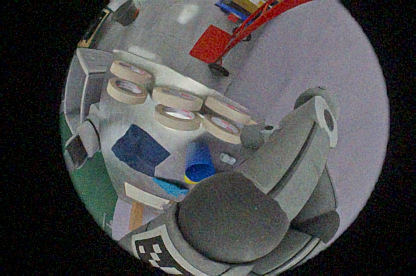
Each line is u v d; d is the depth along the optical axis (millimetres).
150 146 273
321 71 213
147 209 394
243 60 934
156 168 307
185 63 811
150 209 399
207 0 563
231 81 974
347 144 104
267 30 715
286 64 383
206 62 855
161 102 151
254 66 667
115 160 240
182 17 604
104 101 171
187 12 590
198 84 259
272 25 657
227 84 990
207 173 274
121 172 263
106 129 198
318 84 221
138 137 247
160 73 218
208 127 213
